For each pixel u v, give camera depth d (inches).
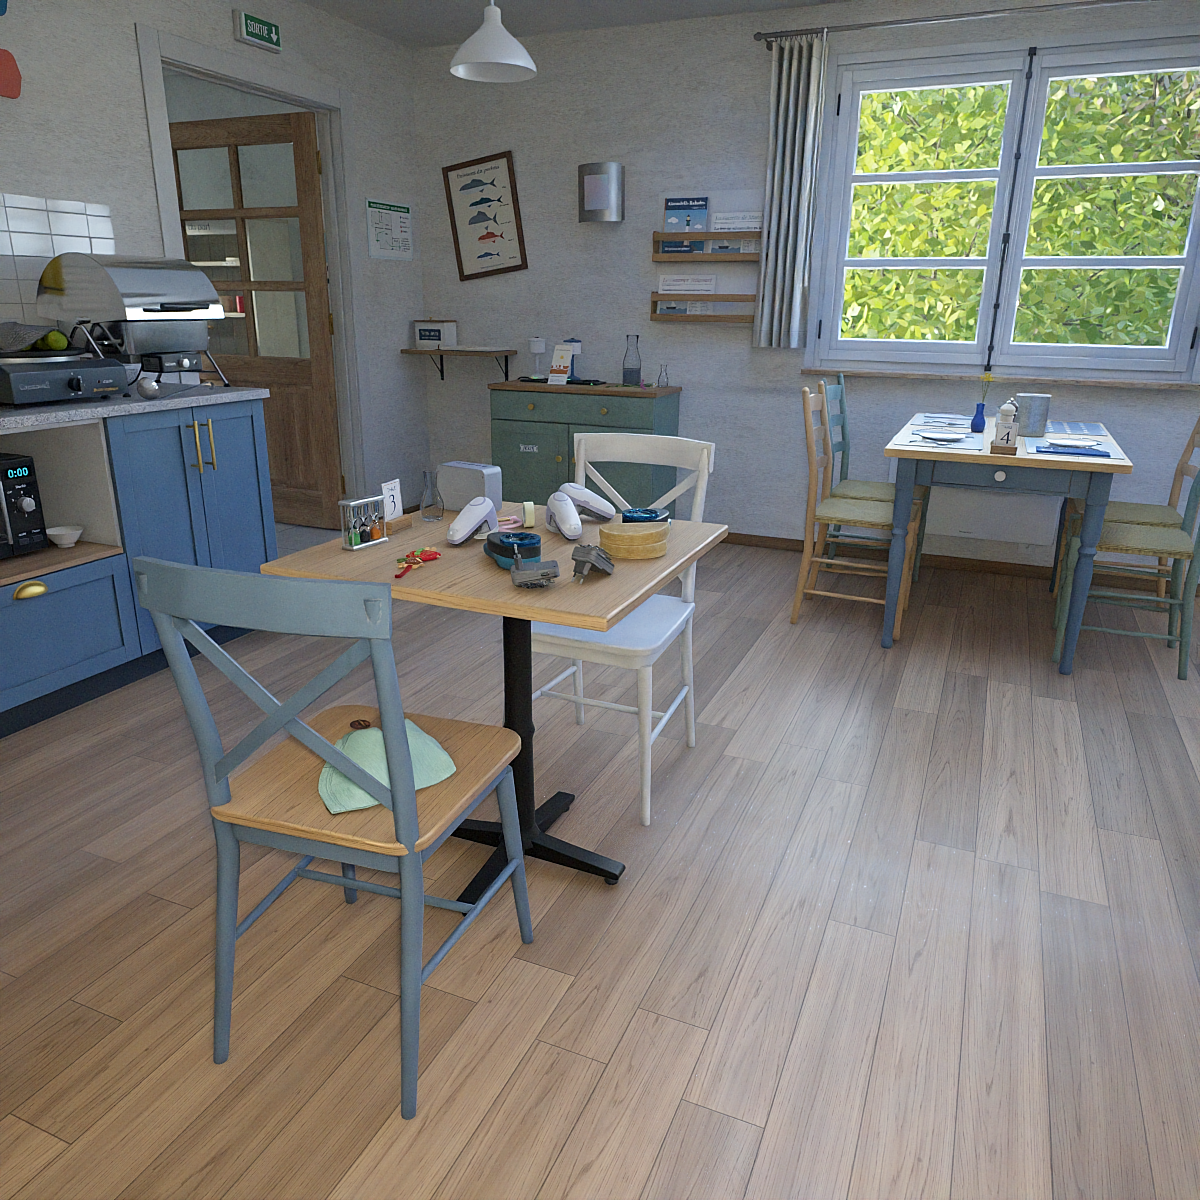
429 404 210.27
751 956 70.24
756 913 75.19
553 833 86.12
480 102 185.50
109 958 69.17
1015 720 110.85
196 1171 52.42
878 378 170.12
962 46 150.26
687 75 168.52
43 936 71.45
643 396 172.52
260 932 72.20
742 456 184.53
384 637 46.12
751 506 186.71
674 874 80.18
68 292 115.30
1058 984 67.73
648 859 82.29
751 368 178.88
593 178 176.67
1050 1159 53.82
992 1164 53.46
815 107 157.49
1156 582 160.87
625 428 175.95
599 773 97.17
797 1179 52.40
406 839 52.42
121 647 113.36
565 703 113.97
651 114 172.97
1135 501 159.06
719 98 167.46
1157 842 85.90
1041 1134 55.44
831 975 68.35
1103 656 131.54
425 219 197.62
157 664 121.71
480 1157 53.50
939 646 134.60
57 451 111.45
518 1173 52.54
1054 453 119.28
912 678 122.94
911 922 74.33
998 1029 63.45
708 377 182.76
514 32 175.58
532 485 187.30
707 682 120.81
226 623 47.27
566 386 181.69
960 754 102.28
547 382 188.51
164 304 115.15
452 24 170.97
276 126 174.80
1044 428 135.40
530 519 77.40
